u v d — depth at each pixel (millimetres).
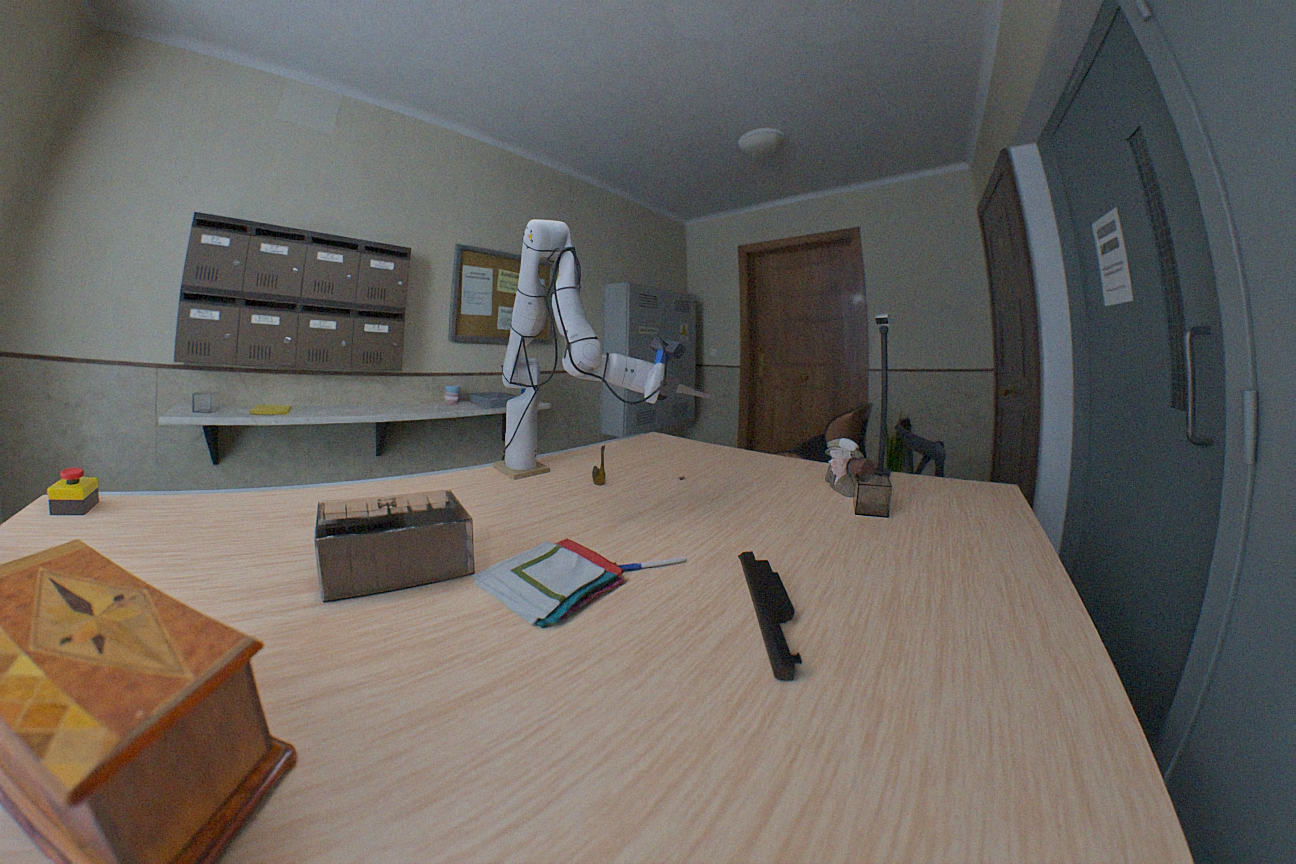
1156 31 231
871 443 2280
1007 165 1166
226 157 1247
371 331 1588
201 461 1094
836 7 1075
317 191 1545
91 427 810
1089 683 136
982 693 187
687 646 357
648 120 2038
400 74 1590
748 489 876
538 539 640
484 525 680
